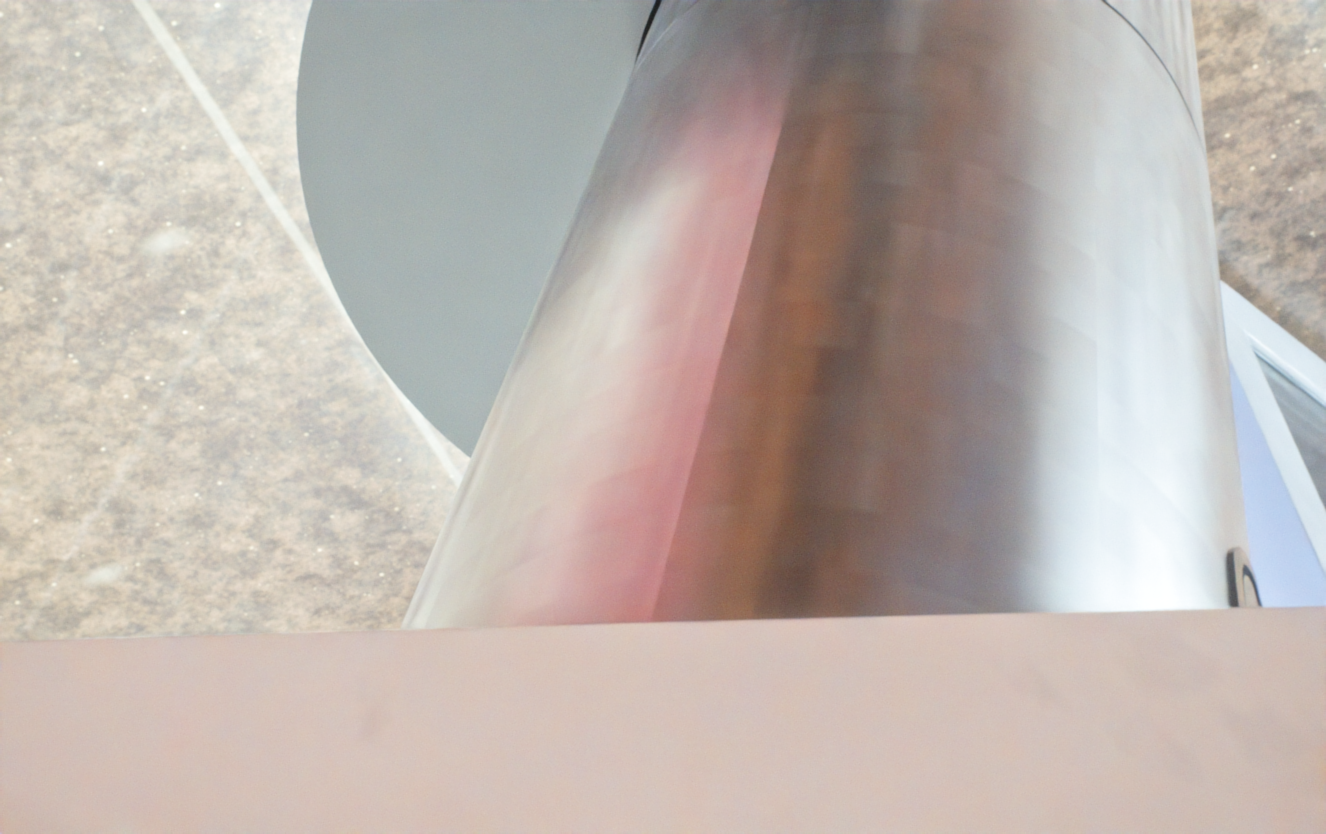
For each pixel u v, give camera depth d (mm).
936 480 160
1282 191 1630
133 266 1526
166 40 1426
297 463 1651
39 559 1671
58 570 1680
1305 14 1540
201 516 1668
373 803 63
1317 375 1683
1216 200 1626
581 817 62
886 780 64
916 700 69
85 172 1476
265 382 1602
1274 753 65
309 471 1657
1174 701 69
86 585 1693
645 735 67
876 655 73
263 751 67
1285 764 64
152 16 1415
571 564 156
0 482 1622
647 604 148
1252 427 1533
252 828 62
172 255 1525
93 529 1661
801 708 69
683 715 68
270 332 1576
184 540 1680
